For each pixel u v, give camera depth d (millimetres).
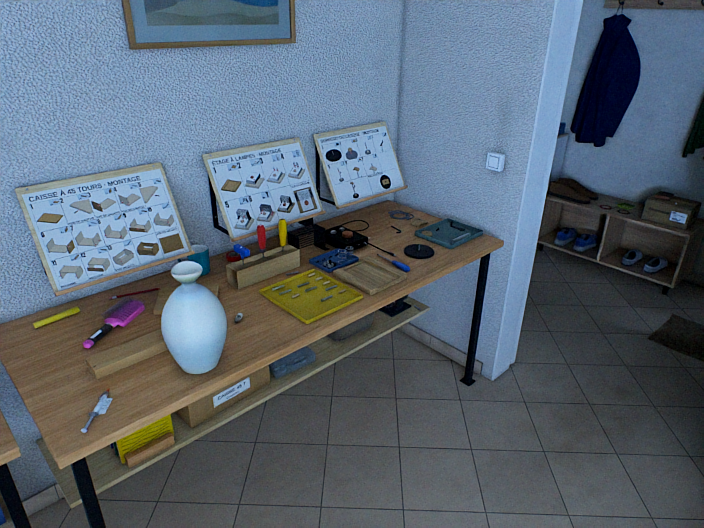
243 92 1929
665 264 3561
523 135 2107
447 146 2396
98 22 1527
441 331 2784
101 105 1608
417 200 2630
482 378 2638
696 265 3565
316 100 2176
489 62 2120
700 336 3009
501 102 2134
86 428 1218
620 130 3663
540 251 4031
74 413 1271
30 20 1413
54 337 1554
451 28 2201
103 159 1665
